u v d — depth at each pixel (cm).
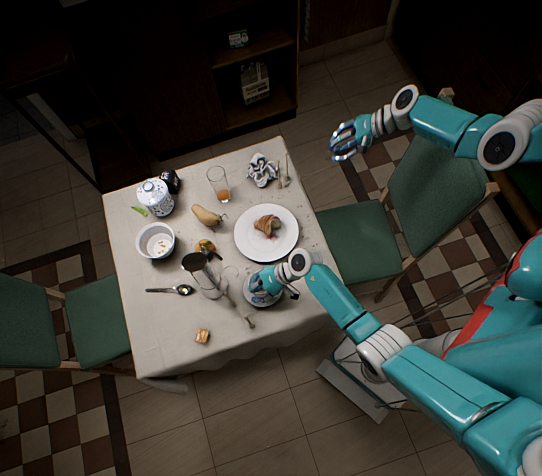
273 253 83.5
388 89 192.7
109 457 145.8
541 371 22.9
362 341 48.3
